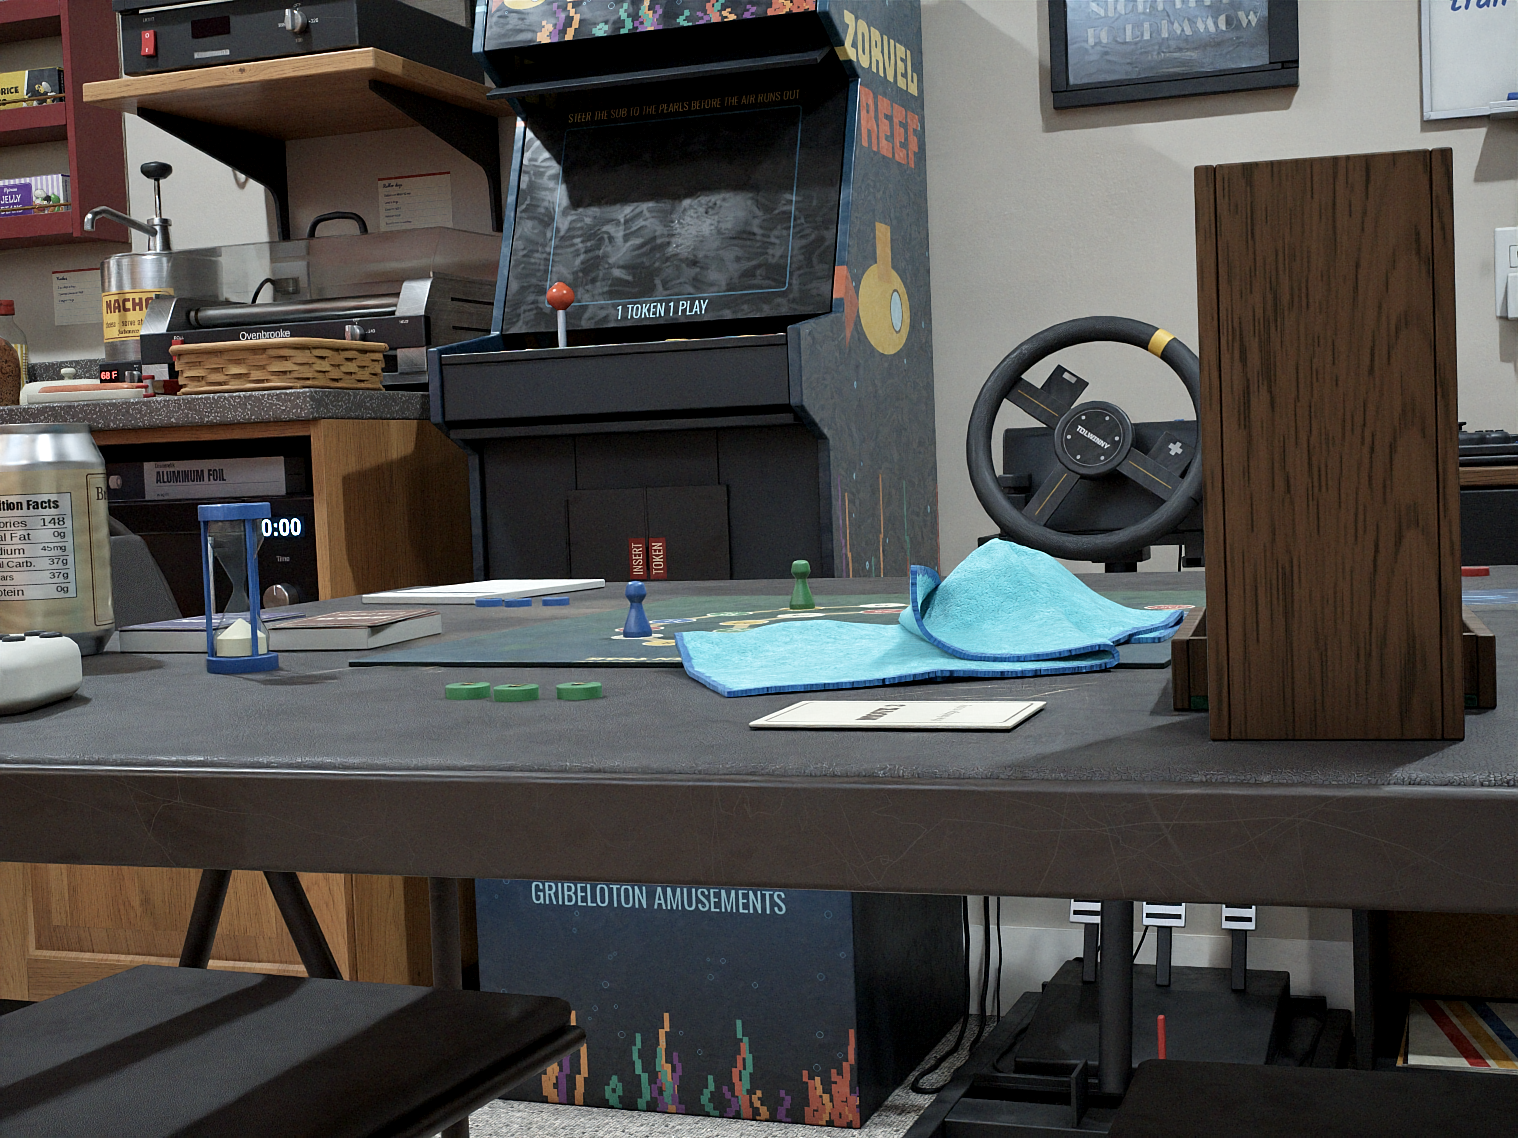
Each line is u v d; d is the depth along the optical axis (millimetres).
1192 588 1216
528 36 2527
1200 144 2677
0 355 3005
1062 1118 2266
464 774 613
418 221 3093
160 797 648
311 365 2513
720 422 2320
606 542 2465
